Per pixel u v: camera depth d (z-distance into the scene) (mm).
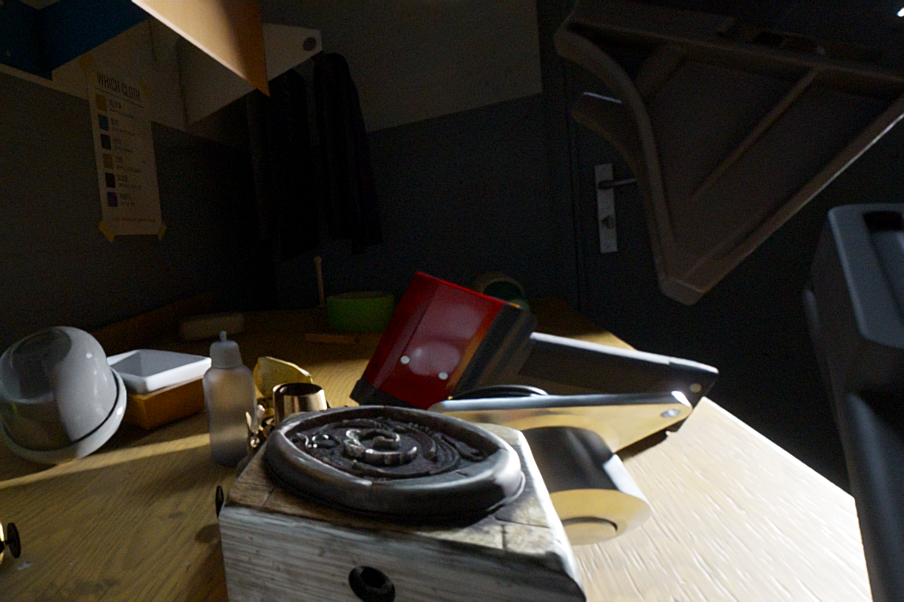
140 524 281
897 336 55
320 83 1126
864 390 57
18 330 632
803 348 1097
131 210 885
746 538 208
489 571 52
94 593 228
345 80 1106
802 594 177
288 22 1505
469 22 1263
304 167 1332
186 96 1106
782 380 1120
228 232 1295
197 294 1051
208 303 1073
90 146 796
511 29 1219
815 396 1097
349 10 1410
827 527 208
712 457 271
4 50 642
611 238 1242
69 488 337
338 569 60
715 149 187
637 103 196
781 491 235
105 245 812
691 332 1191
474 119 1283
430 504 58
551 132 1275
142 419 419
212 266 1187
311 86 1439
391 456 69
